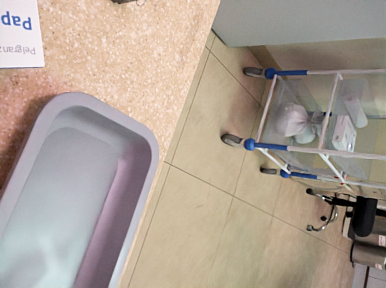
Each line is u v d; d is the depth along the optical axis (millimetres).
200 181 1762
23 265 209
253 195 2238
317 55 1905
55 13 212
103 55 242
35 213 212
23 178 185
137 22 264
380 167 2294
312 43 1814
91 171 241
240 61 1953
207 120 1759
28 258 211
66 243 231
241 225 2150
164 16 286
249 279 2311
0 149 194
